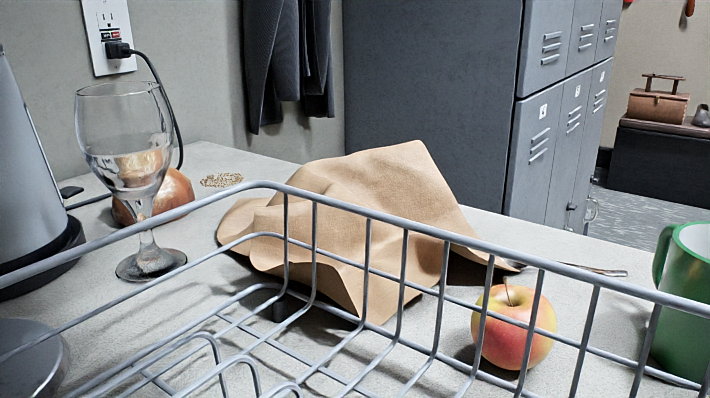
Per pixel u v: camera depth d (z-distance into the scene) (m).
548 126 1.186
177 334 0.368
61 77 0.715
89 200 0.655
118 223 0.600
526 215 1.201
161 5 0.814
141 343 0.394
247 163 0.803
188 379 0.357
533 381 0.351
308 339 0.397
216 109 0.953
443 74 1.076
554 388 0.344
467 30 1.013
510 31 0.962
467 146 1.097
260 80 0.951
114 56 0.744
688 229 0.363
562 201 1.488
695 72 2.972
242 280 0.480
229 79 0.961
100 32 0.740
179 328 0.372
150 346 0.353
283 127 1.111
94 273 0.493
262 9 0.904
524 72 0.974
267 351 0.385
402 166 0.567
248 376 0.359
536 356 0.338
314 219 0.380
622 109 3.286
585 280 0.267
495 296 0.358
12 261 0.452
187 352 0.349
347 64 1.220
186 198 0.608
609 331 0.400
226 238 0.544
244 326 0.380
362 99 1.226
